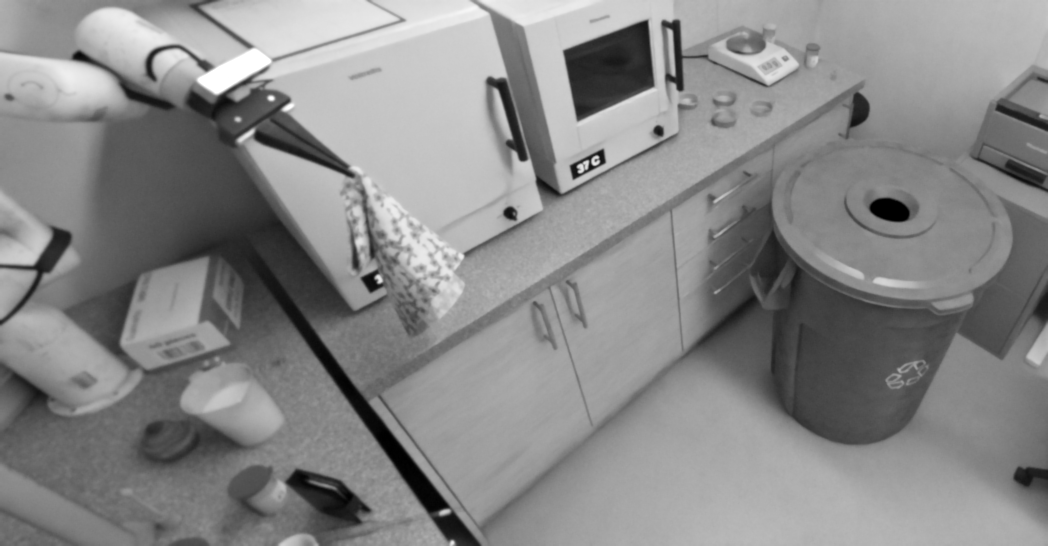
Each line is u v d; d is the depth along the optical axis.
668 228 1.654
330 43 0.964
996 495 1.916
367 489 0.943
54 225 1.130
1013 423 2.116
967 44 2.455
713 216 1.811
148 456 0.961
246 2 1.055
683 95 1.898
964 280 1.446
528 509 1.798
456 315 1.210
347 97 0.976
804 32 2.833
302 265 1.286
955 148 2.746
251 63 0.761
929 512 1.863
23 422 0.991
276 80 0.890
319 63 0.924
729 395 2.133
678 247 1.740
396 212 0.896
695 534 1.773
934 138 2.795
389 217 0.885
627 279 1.618
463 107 1.143
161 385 1.056
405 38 1.004
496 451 1.529
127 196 1.193
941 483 1.935
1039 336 2.372
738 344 2.303
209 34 0.966
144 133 1.167
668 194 1.542
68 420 0.998
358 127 1.012
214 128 1.250
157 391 1.047
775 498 1.867
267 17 1.016
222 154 1.282
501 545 1.719
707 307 2.069
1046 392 2.222
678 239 1.720
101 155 1.135
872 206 2.033
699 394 2.128
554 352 1.521
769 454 1.975
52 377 0.955
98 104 0.714
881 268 1.460
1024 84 2.107
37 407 1.012
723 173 1.668
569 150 1.429
